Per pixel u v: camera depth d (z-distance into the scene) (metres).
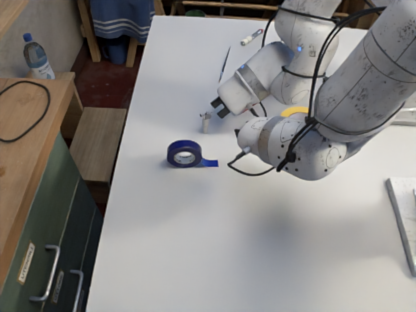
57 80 0.779
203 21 0.954
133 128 0.705
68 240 0.811
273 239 0.570
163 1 2.272
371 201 0.620
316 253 0.556
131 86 2.001
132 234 0.565
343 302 0.507
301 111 0.722
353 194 0.628
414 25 0.272
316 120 0.378
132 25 1.782
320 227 0.585
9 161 0.635
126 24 1.793
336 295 0.513
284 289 0.518
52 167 0.712
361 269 0.540
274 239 0.570
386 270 0.539
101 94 1.952
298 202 0.615
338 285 0.523
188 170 0.648
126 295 0.503
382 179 0.651
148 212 0.591
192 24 0.942
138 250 0.548
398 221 0.590
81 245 0.903
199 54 0.860
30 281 0.621
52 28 1.640
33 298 0.616
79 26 1.986
